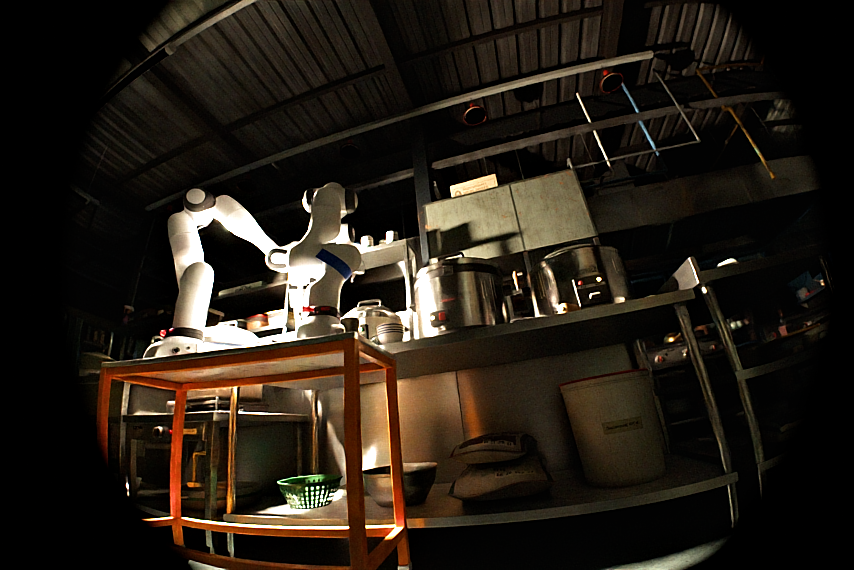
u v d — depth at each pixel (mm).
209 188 4157
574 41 2958
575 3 2623
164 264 5699
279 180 4105
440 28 2757
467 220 2299
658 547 911
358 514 687
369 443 1859
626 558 898
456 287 1449
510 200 2274
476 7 2616
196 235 1255
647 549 921
